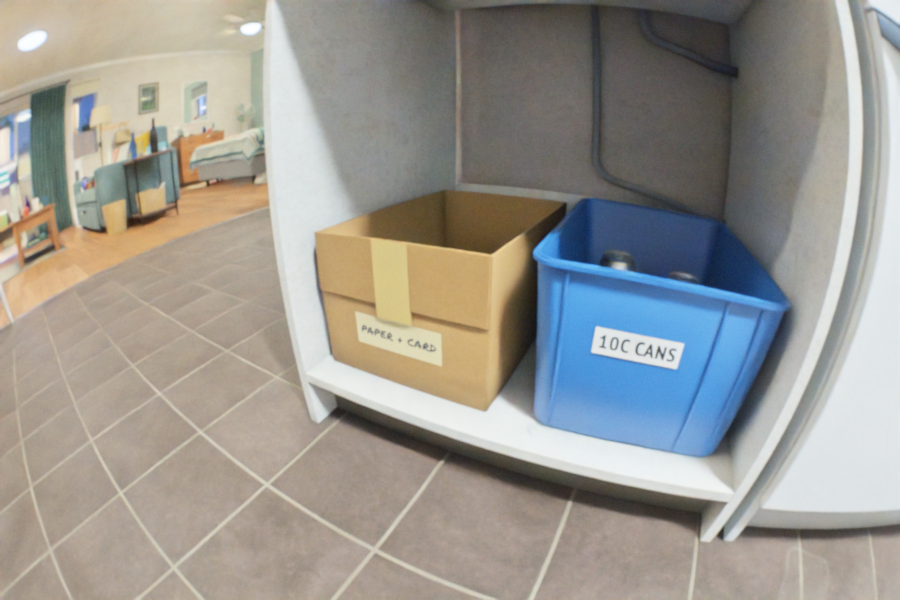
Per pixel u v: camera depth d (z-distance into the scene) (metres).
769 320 0.280
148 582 0.267
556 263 0.354
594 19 0.579
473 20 0.710
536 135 0.769
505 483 0.493
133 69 3.553
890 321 0.166
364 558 0.380
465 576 0.362
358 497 0.466
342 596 0.328
